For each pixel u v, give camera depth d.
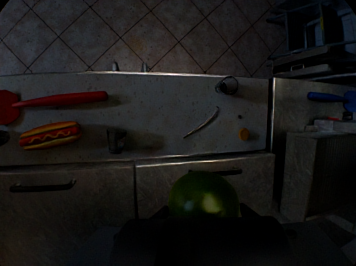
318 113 0.658
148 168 0.489
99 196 0.469
